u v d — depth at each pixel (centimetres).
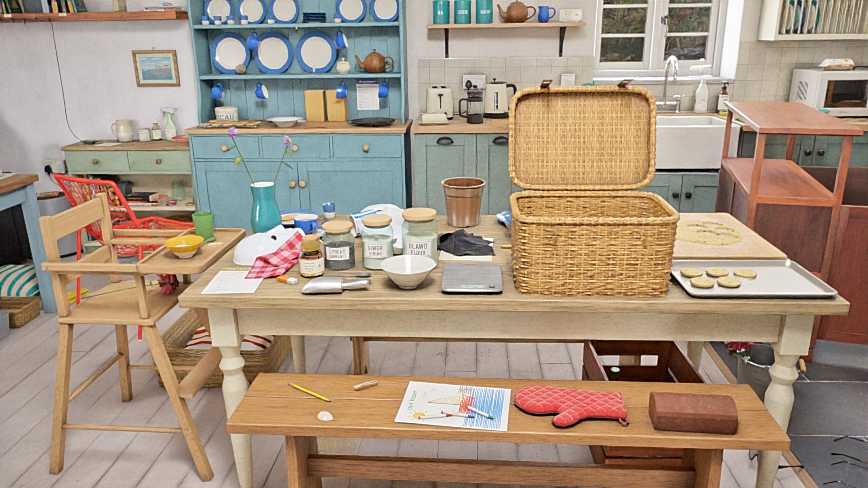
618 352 244.9
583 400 178.1
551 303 175.4
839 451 232.4
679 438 166.3
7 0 414.9
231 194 421.7
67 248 449.2
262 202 221.6
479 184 245.9
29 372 295.6
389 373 290.1
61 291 212.9
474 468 188.6
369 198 417.1
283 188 418.4
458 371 290.9
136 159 432.3
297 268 201.7
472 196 236.4
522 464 187.7
